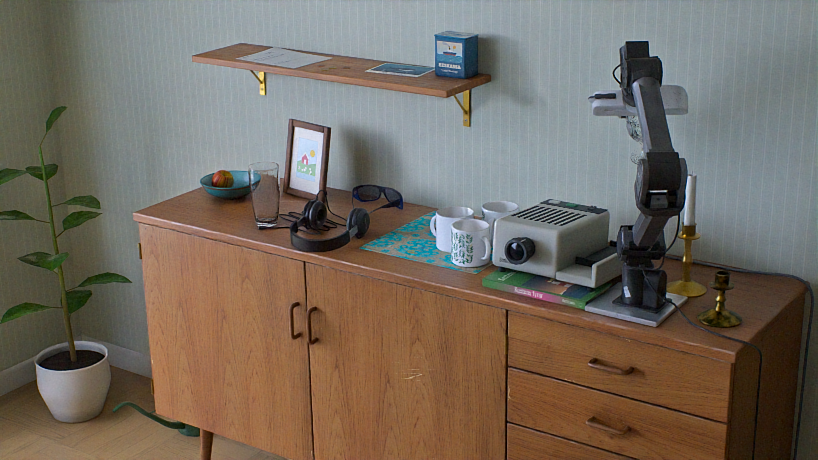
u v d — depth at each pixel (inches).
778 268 113.56
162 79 149.81
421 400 117.60
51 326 167.36
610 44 116.50
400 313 116.04
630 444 106.12
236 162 146.94
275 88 140.46
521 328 108.97
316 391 124.87
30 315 164.13
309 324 121.18
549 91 121.42
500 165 126.89
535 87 122.15
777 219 112.31
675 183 94.16
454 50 122.19
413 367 117.00
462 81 121.82
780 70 108.38
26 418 156.30
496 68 123.97
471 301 111.19
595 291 108.09
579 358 106.52
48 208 148.25
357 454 124.19
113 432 152.59
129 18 149.99
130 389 163.18
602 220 114.40
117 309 166.35
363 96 133.99
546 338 107.81
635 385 104.21
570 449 109.71
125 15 150.22
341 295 119.44
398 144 133.21
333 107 136.66
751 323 103.11
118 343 168.22
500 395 112.29
